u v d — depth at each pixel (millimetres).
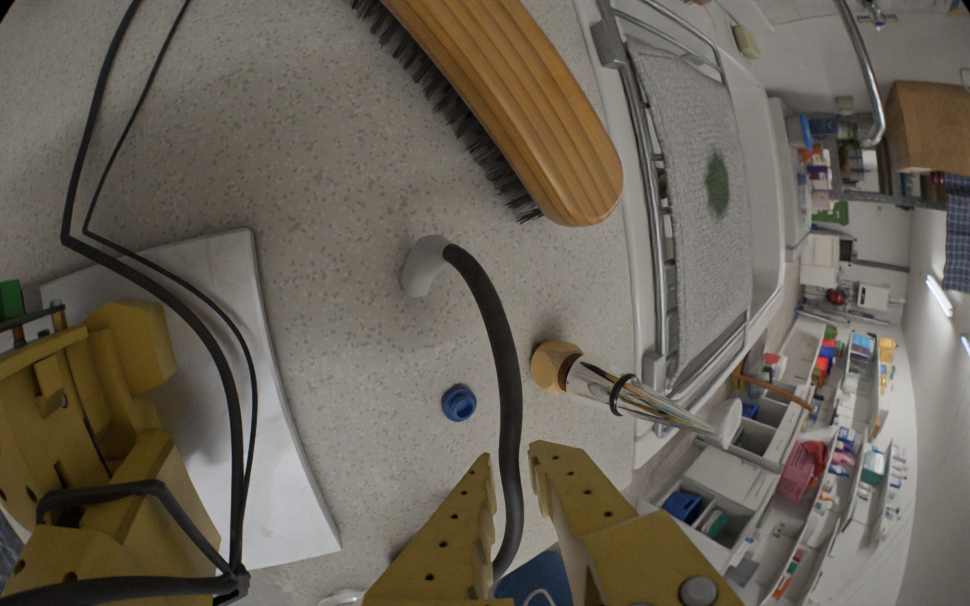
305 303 124
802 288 5009
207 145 90
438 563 57
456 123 142
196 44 72
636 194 213
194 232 95
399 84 124
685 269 237
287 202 113
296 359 125
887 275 3105
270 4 83
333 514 143
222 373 88
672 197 215
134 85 61
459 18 88
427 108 133
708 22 263
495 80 100
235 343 102
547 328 190
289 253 117
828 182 1942
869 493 1323
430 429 163
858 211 3382
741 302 324
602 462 248
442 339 158
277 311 119
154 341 75
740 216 300
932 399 1140
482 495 80
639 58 178
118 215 73
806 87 561
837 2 98
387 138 128
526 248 174
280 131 105
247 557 109
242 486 79
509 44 100
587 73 175
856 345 2731
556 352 171
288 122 105
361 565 155
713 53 286
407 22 90
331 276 128
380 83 120
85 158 56
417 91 129
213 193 96
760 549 1585
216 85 84
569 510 67
